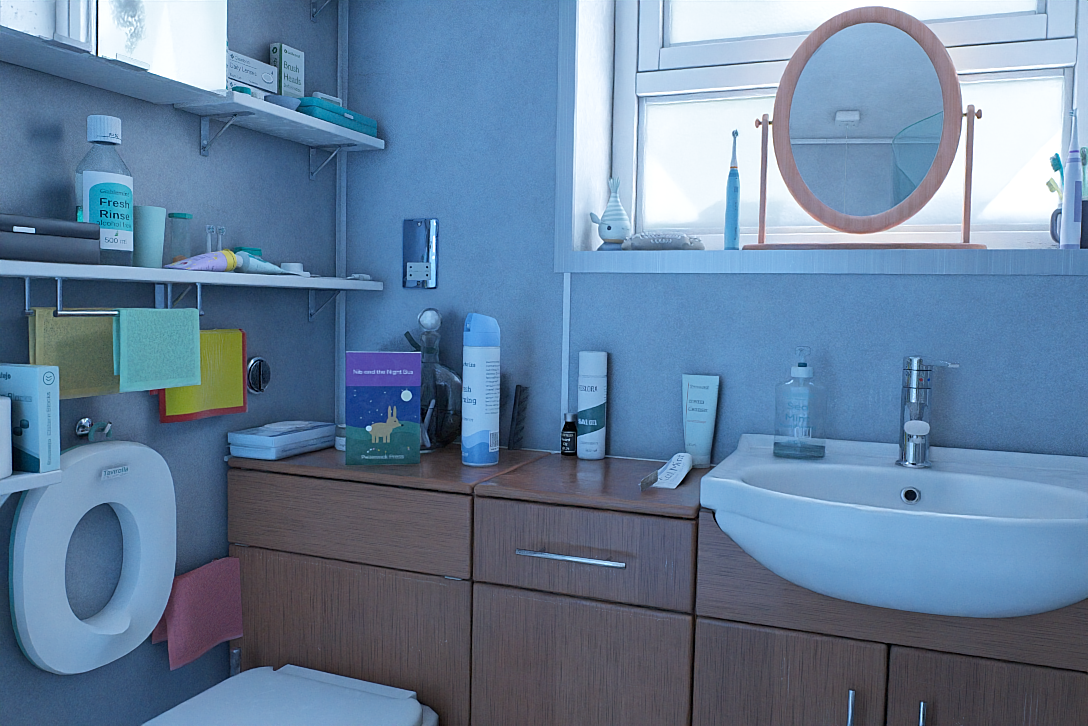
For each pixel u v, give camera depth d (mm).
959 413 1422
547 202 1682
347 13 1833
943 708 1122
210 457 1536
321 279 1603
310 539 1497
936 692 1125
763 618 1207
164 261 1422
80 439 1286
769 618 1204
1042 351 1371
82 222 1124
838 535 1072
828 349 1496
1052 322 1364
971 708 1109
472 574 1392
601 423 1610
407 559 1424
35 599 1176
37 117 1200
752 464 1352
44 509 1178
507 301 1724
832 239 1702
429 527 1405
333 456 1595
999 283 1390
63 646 1220
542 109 1677
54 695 1258
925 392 1340
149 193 1388
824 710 1180
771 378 1535
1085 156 1398
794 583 1172
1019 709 1088
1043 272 1364
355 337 1864
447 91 1754
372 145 1742
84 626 1252
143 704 1414
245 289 1603
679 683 1257
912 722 1138
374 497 1443
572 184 1658
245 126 1569
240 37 1562
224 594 1529
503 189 1716
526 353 1713
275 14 1646
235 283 1396
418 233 1787
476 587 1377
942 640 1119
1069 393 1359
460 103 1744
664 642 1263
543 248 1689
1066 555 1004
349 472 1462
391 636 1448
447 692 1411
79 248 1120
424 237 1782
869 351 1471
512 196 1709
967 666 1109
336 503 1473
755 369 1545
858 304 1474
